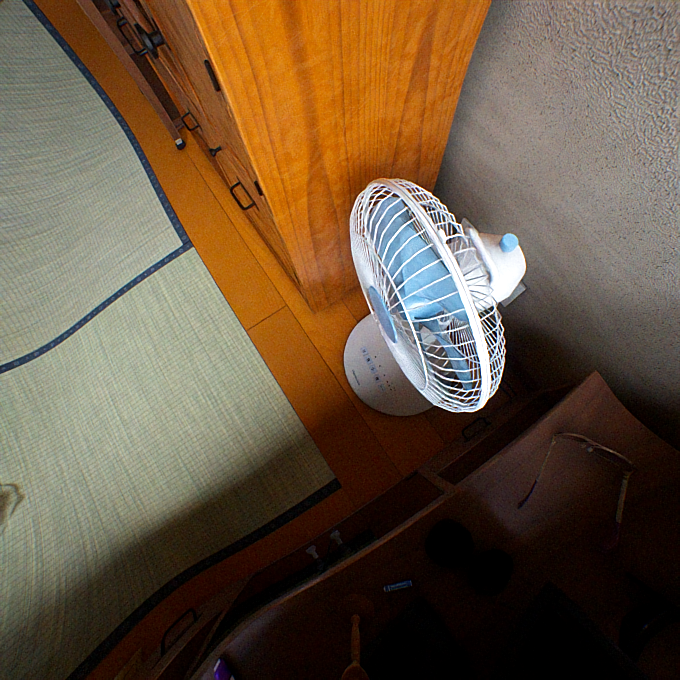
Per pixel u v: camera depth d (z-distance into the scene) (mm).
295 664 482
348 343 1049
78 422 1050
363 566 513
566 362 769
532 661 411
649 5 383
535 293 741
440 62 451
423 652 465
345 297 1107
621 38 395
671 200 413
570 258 585
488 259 417
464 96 568
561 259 609
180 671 667
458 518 523
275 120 396
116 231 1229
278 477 981
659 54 384
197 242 1188
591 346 656
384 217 482
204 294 1138
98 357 1104
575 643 398
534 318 796
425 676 461
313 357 1063
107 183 1297
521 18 446
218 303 1127
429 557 510
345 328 1081
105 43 1467
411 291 467
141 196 1262
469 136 629
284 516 952
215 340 1095
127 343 1110
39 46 1451
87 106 1400
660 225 430
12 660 917
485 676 472
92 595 924
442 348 1017
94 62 1447
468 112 587
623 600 488
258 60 315
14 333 1146
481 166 656
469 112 584
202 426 1029
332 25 329
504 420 771
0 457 1037
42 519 982
